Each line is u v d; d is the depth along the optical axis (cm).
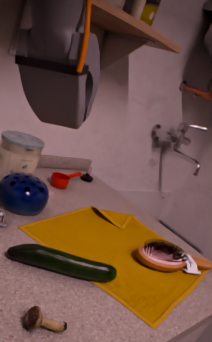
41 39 31.1
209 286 67.1
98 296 51.7
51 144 97.2
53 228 66.4
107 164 118.3
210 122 143.4
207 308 59.1
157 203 155.4
